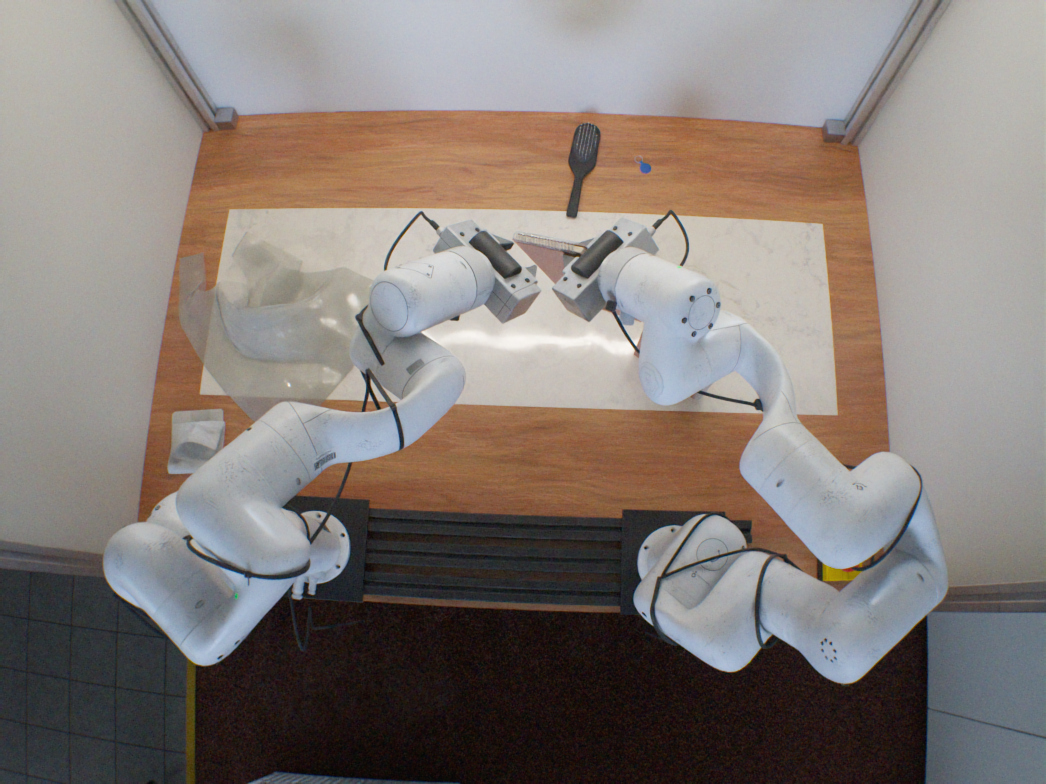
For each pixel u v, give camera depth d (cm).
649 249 95.6
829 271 149.4
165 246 147.9
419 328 82.2
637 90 150.8
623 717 198.1
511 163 156.6
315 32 135.2
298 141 159.3
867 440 140.5
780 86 145.6
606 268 90.5
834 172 155.1
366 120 160.1
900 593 75.6
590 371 144.9
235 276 151.4
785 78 142.9
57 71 104.4
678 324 82.3
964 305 112.5
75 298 116.6
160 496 140.4
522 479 140.2
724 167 155.6
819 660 78.4
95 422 124.2
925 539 77.3
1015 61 93.5
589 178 155.4
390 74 148.2
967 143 109.7
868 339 145.6
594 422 142.6
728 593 92.9
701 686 199.7
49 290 109.0
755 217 152.6
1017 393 96.7
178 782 194.0
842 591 78.9
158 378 146.4
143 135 134.7
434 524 135.1
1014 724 145.7
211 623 73.2
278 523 73.3
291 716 199.3
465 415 143.4
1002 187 100.0
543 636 204.2
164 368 146.9
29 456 104.7
